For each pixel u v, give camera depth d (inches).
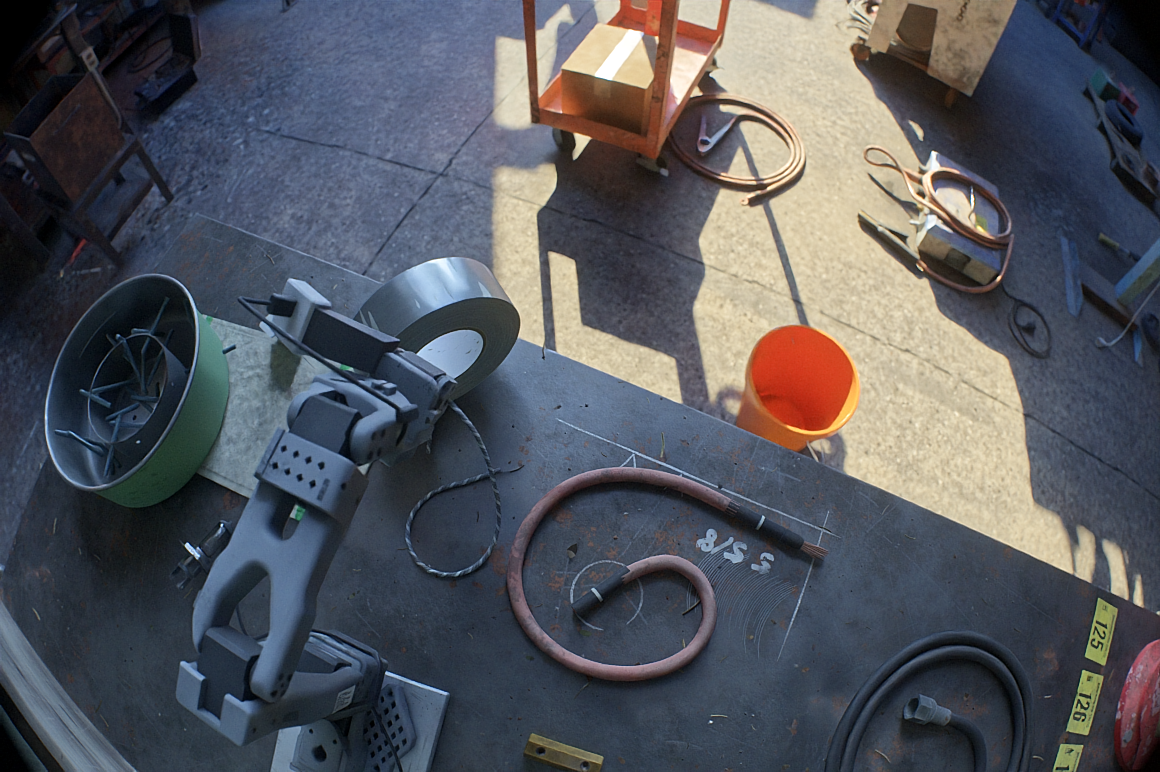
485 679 18.89
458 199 70.55
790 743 17.91
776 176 72.65
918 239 68.70
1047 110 89.59
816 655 19.21
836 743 17.41
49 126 44.76
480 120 76.68
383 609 19.74
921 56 79.55
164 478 19.58
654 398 23.12
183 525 20.55
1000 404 60.64
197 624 9.63
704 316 64.20
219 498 21.10
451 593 20.08
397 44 85.93
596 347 62.47
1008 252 62.59
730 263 67.14
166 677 17.90
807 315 64.60
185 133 79.35
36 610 18.11
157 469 18.93
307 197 71.31
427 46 85.23
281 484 10.74
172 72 81.03
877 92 83.51
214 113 80.97
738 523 21.21
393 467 21.86
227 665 9.35
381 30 88.32
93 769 13.29
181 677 9.11
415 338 18.32
